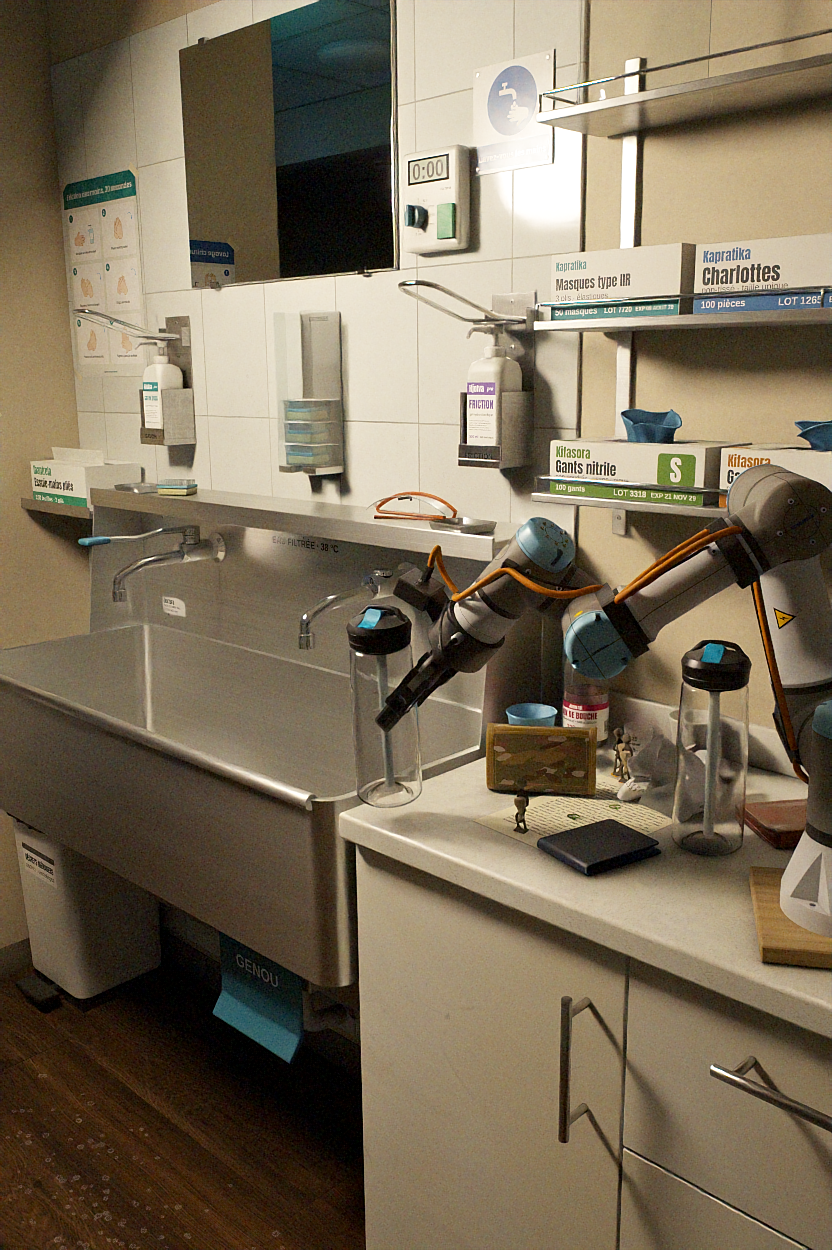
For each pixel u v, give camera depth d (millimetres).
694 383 1511
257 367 2140
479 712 1795
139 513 2410
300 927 1538
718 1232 1113
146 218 2308
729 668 1201
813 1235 1037
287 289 2042
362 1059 1478
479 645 1196
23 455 2556
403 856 1319
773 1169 1055
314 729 2080
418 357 1845
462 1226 1392
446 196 1702
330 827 1448
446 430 1830
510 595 1162
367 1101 1486
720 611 1543
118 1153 2106
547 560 1133
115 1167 2069
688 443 1510
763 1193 1068
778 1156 1049
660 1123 1141
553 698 1738
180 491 2198
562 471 1515
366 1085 1482
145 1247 1879
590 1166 1221
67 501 2431
